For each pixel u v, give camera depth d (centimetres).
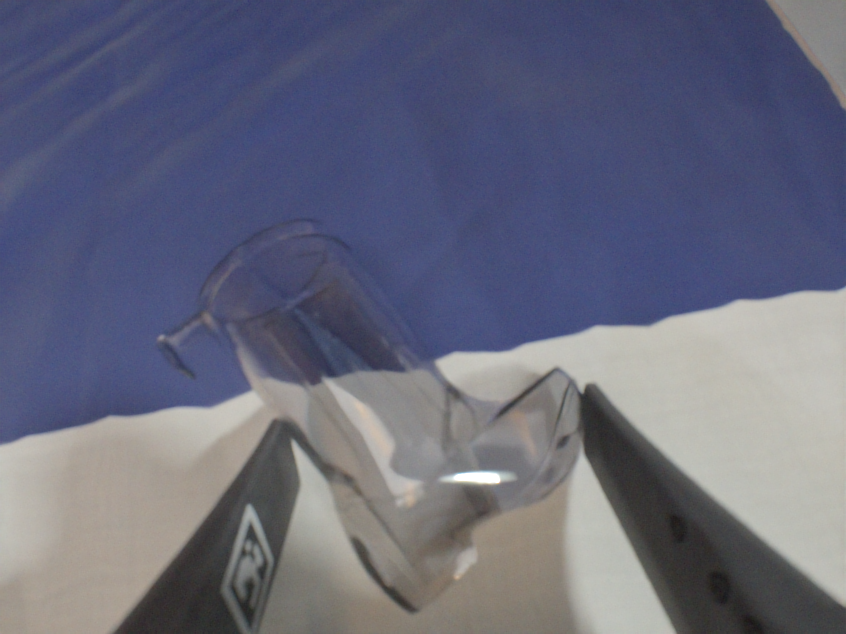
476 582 12.0
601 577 11.9
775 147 17.1
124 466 13.5
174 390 14.3
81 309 15.6
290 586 12.1
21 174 18.0
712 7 20.2
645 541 9.0
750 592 6.4
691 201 16.3
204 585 7.6
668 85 18.5
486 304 15.1
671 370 14.0
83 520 12.9
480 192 16.8
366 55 19.9
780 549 12.0
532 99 18.5
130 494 13.2
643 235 15.9
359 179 17.3
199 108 19.1
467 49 19.8
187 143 18.3
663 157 17.1
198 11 21.5
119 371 14.7
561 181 16.9
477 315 14.9
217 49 20.4
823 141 17.1
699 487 8.2
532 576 12.0
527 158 17.4
